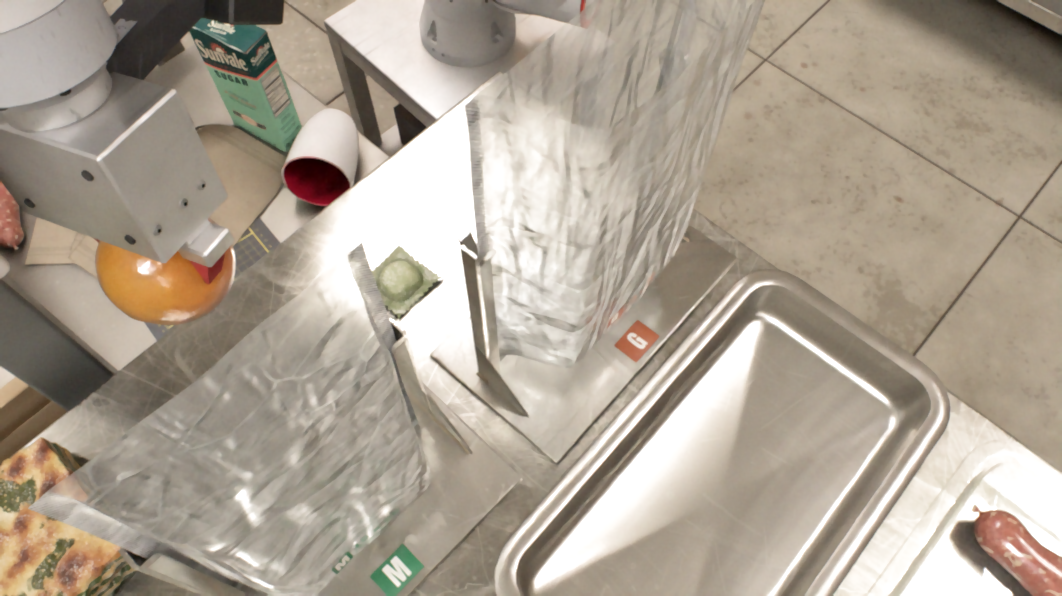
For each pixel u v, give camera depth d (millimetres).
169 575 434
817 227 1703
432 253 664
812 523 563
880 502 531
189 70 1101
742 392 608
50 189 423
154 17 427
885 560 552
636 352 619
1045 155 1797
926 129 1829
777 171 1771
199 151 431
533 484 575
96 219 427
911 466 542
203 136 1043
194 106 1071
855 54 1935
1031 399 1525
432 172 703
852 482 576
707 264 657
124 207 401
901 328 1593
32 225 982
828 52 1938
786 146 1803
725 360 620
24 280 946
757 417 599
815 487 575
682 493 572
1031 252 1677
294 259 661
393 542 552
